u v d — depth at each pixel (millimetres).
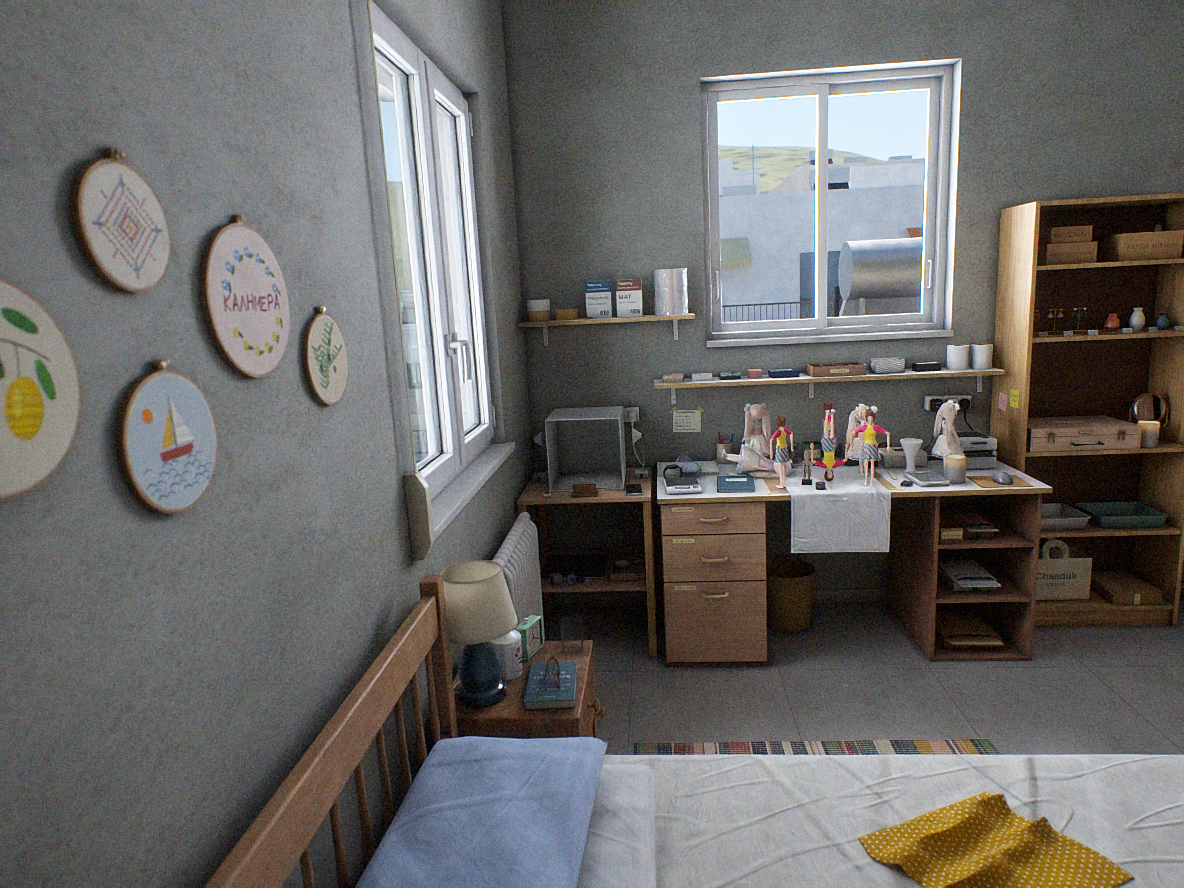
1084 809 1488
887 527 2897
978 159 3223
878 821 1485
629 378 3520
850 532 2913
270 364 1174
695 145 3297
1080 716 2627
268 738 1151
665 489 3084
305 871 1078
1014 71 3146
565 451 3503
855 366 3255
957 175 3241
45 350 744
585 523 3675
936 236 3408
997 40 3128
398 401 1779
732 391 3496
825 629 3381
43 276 758
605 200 3371
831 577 3635
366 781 1513
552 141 3339
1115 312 3286
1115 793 1529
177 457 941
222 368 1064
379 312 1677
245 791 1083
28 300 726
